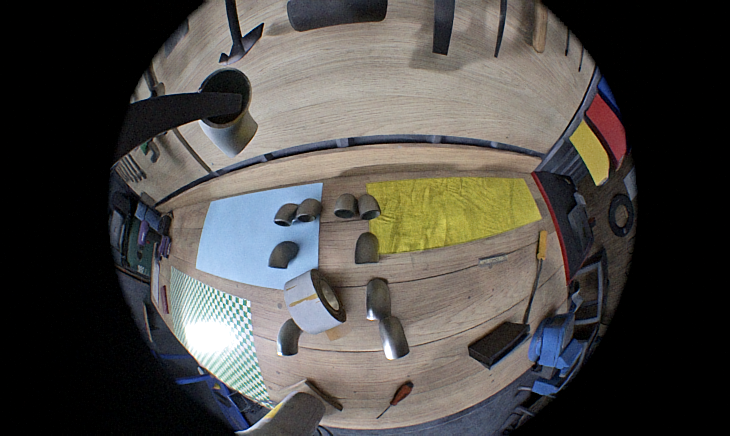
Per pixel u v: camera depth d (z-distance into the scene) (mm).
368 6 57
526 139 276
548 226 311
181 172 227
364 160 364
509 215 342
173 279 210
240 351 170
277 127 241
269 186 403
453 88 197
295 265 299
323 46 129
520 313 207
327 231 340
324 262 306
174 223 344
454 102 224
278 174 365
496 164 391
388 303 220
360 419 102
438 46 103
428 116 258
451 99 219
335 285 284
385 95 218
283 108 209
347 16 69
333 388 160
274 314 243
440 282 279
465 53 131
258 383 125
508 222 332
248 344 189
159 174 166
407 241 324
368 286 259
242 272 281
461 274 283
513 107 201
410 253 312
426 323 240
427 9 75
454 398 118
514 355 143
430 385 157
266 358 180
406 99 226
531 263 267
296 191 391
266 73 141
